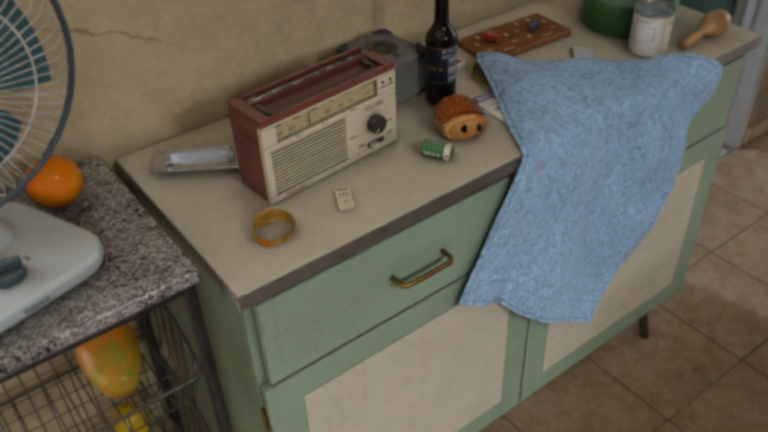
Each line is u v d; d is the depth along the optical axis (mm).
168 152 1194
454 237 1242
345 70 1188
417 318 1291
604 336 1806
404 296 1237
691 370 1976
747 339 2050
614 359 2011
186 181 1202
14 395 1371
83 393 1465
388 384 1333
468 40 1521
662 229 1710
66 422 1474
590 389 1937
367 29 1456
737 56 1511
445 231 1220
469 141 1265
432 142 1218
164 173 1220
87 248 1002
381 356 1278
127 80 1211
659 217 1671
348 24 1423
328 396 1241
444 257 1253
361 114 1184
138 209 1116
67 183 1087
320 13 1373
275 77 1380
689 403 1899
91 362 1155
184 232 1104
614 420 1863
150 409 1594
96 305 965
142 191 1188
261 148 1083
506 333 1504
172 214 1138
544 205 1329
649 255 1736
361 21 1438
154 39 1206
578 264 1521
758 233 2383
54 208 1124
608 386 1943
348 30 1429
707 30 1499
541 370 1686
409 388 1382
